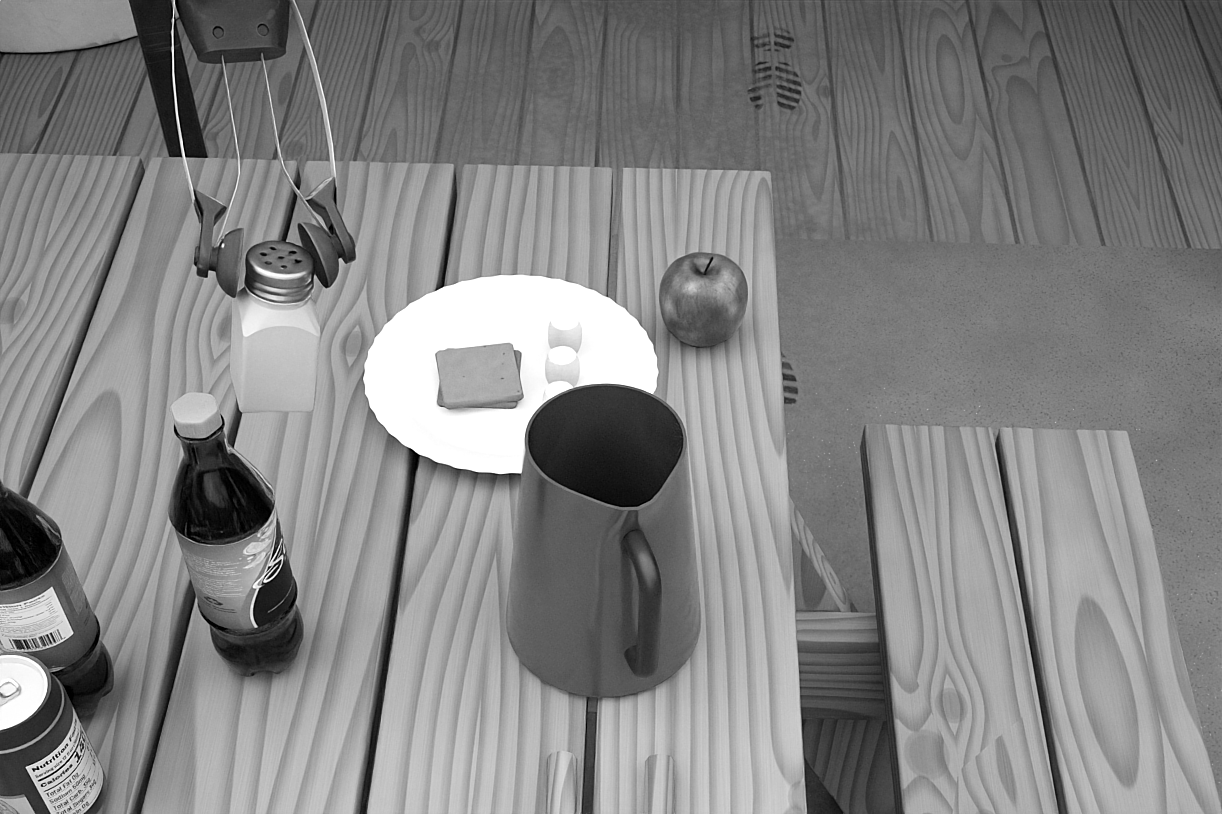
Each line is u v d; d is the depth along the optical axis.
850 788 1.768
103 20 2.786
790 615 1.055
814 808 1.836
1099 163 2.628
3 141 2.663
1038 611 1.456
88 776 0.920
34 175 1.361
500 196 1.343
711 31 2.880
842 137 2.673
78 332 1.237
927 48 2.845
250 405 0.916
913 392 2.279
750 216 1.326
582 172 1.364
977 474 1.566
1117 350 2.336
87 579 1.074
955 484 1.558
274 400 0.918
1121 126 2.694
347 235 0.880
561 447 0.973
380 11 2.921
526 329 1.230
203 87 2.765
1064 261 2.466
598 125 2.694
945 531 1.519
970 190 2.581
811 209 2.548
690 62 2.816
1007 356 2.327
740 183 1.355
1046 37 2.869
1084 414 2.251
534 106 2.729
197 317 1.244
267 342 0.887
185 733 0.994
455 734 0.994
